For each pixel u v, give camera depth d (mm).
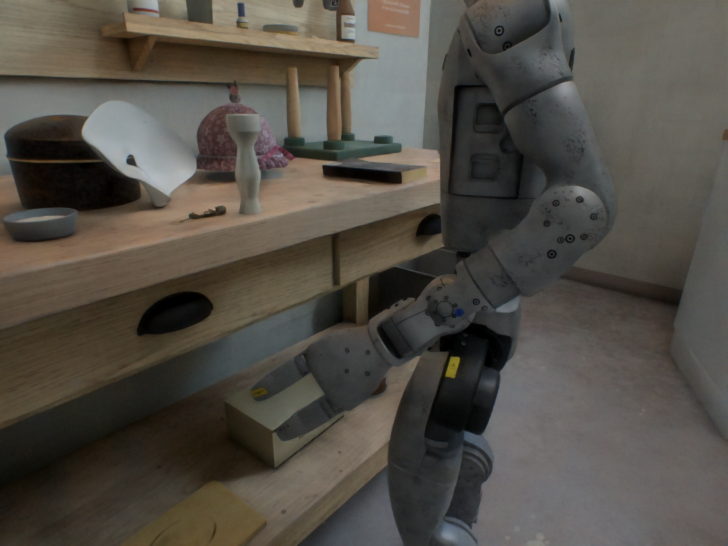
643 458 1409
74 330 505
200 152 857
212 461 1052
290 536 924
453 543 689
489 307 445
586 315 2347
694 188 2285
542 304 2470
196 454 1072
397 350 487
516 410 1623
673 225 2386
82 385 526
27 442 1044
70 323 500
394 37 1633
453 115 528
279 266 708
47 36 876
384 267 920
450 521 731
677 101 2237
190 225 552
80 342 513
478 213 548
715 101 2144
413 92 1791
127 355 558
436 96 3075
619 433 1515
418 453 610
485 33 405
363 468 1077
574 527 1180
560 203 404
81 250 459
